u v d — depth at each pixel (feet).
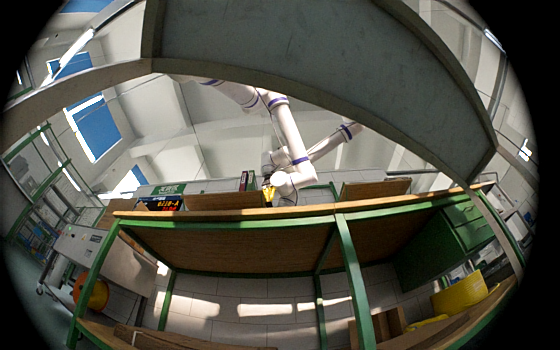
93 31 3.049
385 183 4.389
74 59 8.137
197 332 2.811
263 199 4.894
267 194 3.511
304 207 2.121
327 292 3.349
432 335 0.778
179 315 3.108
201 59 0.913
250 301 3.409
